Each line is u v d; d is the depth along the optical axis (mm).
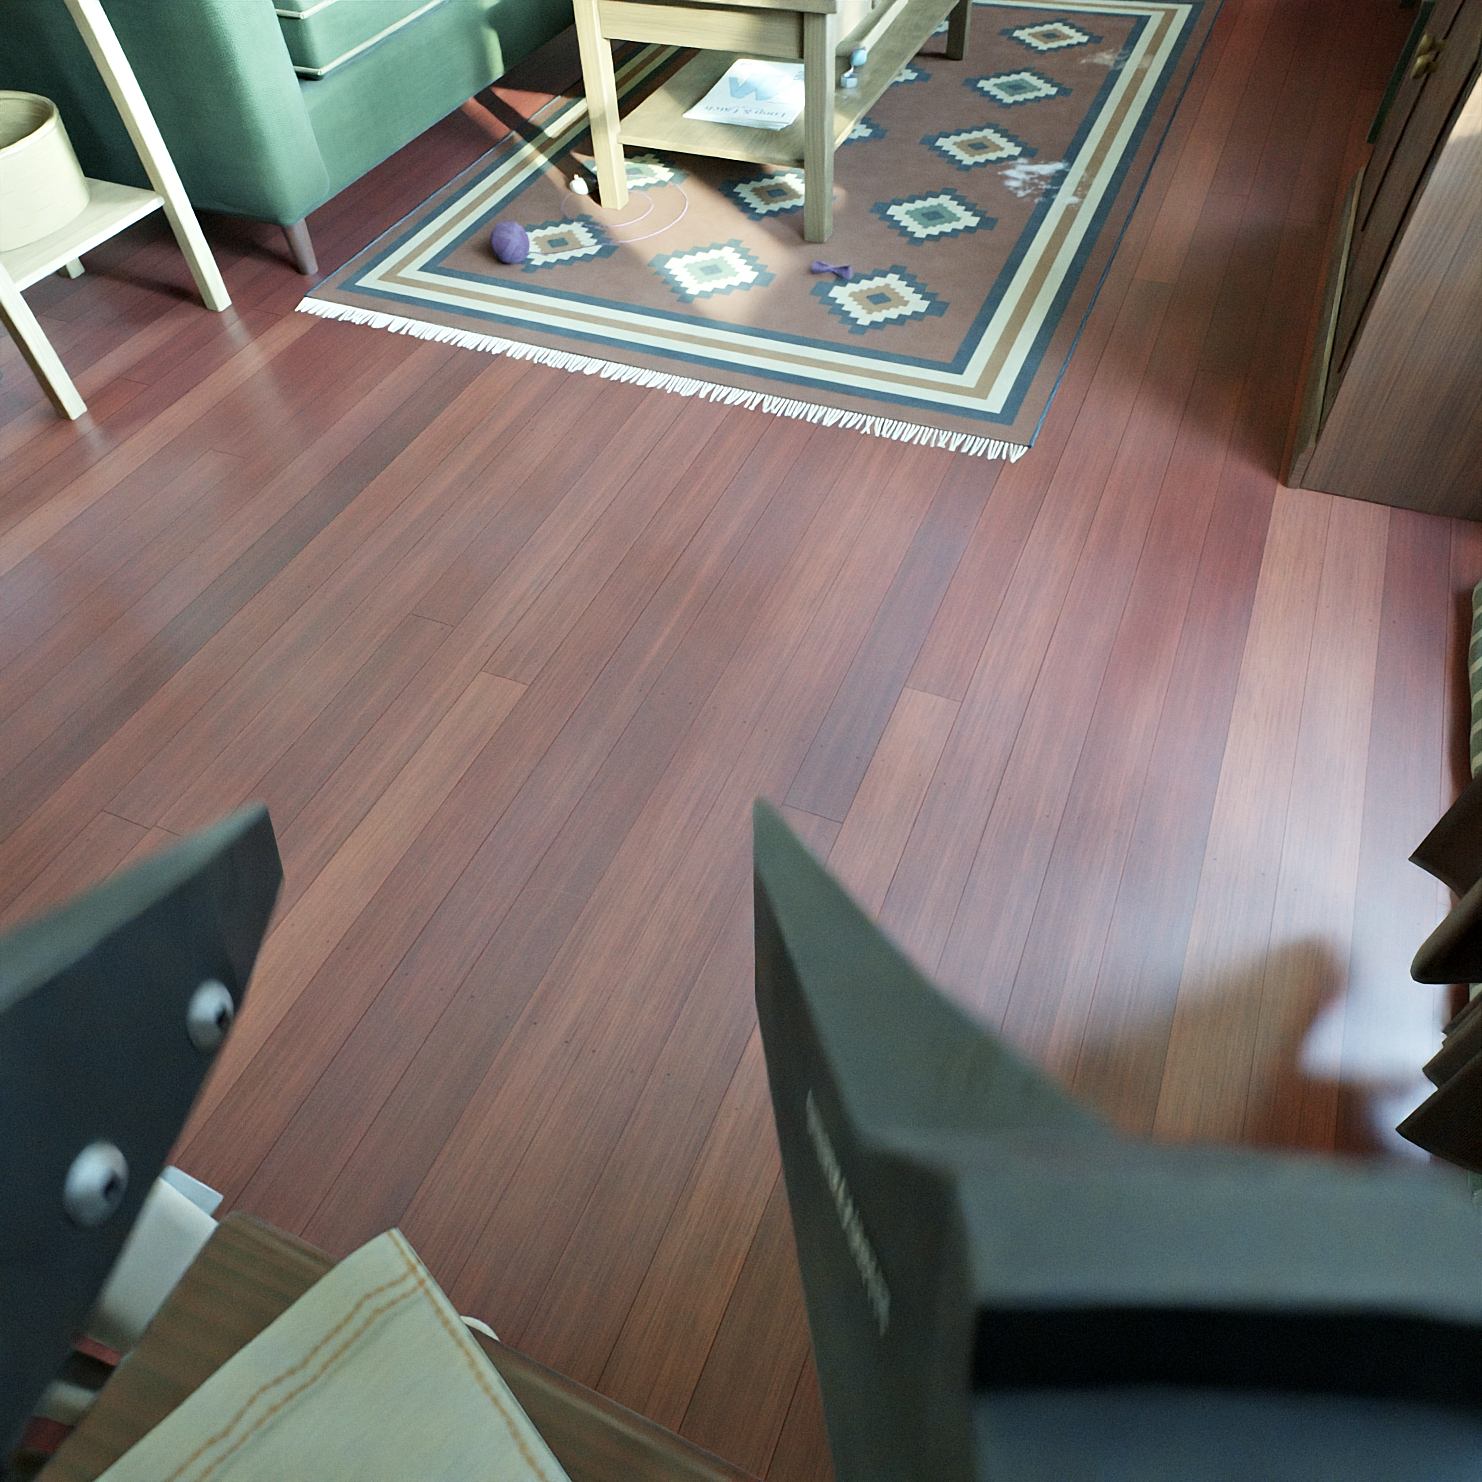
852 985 87
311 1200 1036
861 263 2121
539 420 1847
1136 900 1198
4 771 1399
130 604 1593
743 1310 957
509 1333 954
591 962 1180
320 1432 238
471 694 1446
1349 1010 1106
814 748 1357
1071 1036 1102
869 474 1709
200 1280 261
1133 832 1255
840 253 2150
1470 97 1246
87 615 1582
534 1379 244
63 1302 96
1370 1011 1104
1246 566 1530
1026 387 1826
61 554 1674
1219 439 1717
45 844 1321
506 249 2142
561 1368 935
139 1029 102
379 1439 236
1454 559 1517
